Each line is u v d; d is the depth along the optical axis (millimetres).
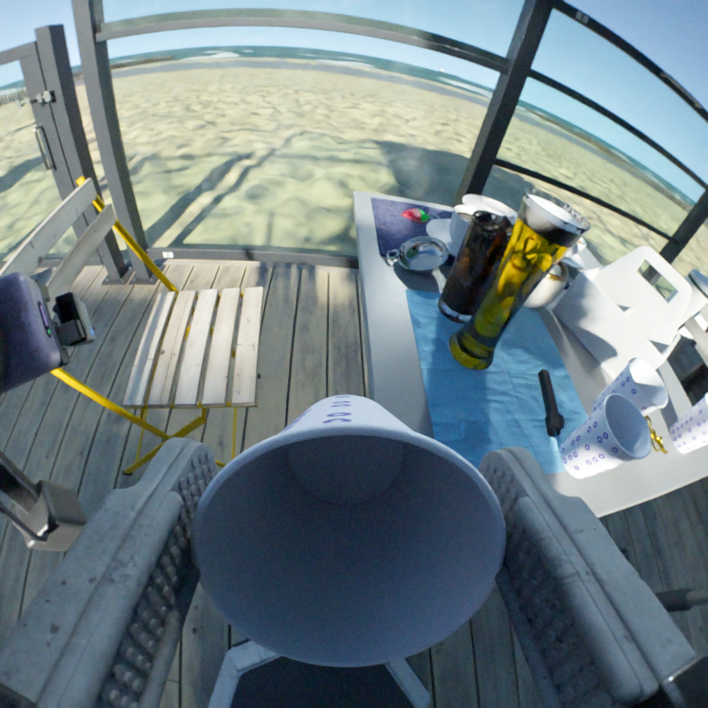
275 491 125
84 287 1300
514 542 66
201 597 699
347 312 1475
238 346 688
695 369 1258
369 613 88
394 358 388
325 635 78
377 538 124
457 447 327
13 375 91
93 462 848
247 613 72
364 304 439
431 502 113
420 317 440
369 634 79
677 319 367
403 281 484
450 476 92
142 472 878
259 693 425
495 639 729
